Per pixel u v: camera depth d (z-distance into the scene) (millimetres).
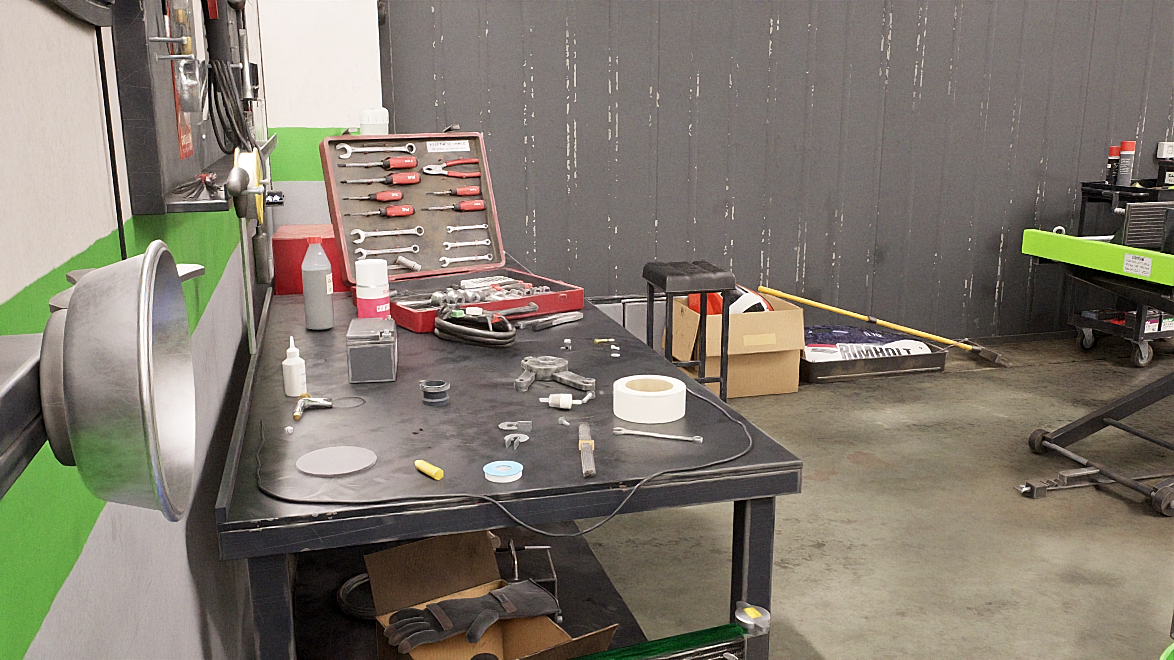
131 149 1017
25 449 315
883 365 4826
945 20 4949
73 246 785
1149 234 3452
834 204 5018
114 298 333
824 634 2543
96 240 866
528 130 4519
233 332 2048
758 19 4692
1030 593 2749
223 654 1547
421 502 1305
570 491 1358
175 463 399
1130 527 3165
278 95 3863
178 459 401
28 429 321
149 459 325
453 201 2744
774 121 4829
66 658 691
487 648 1981
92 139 876
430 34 4314
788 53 4770
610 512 1382
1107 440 3959
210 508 1506
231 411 1906
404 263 2612
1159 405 4401
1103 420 3796
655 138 4687
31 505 635
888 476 3593
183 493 385
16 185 648
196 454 1394
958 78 5042
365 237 2587
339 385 1829
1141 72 5324
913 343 5032
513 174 4550
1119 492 3443
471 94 4418
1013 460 3746
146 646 965
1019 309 5463
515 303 2352
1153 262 3066
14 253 634
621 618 2240
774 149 4863
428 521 1313
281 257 2783
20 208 653
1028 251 3607
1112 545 3039
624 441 1529
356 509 1283
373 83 3946
